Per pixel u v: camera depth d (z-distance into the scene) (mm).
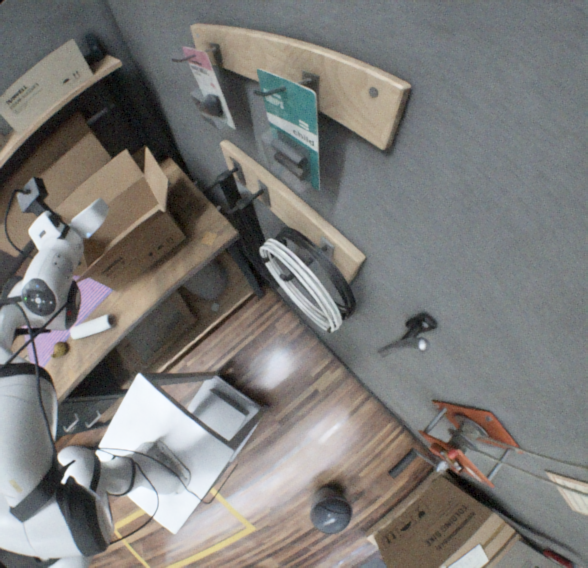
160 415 681
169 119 791
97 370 1122
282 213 521
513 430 324
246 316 1698
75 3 246
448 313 315
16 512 77
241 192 727
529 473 211
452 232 222
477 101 114
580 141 71
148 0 238
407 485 1274
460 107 128
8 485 83
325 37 157
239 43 212
